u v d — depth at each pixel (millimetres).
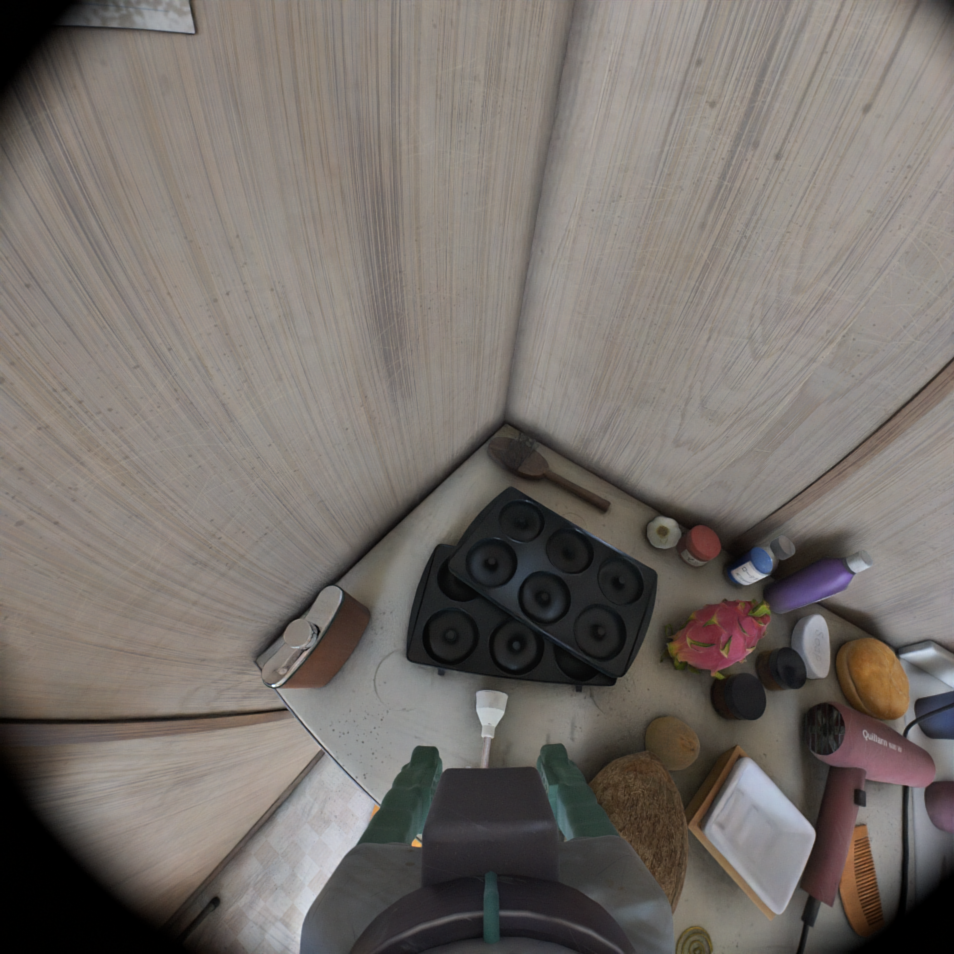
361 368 224
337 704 231
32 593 74
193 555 156
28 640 73
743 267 234
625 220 268
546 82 204
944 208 121
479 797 55
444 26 119
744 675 262
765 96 151
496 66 161
